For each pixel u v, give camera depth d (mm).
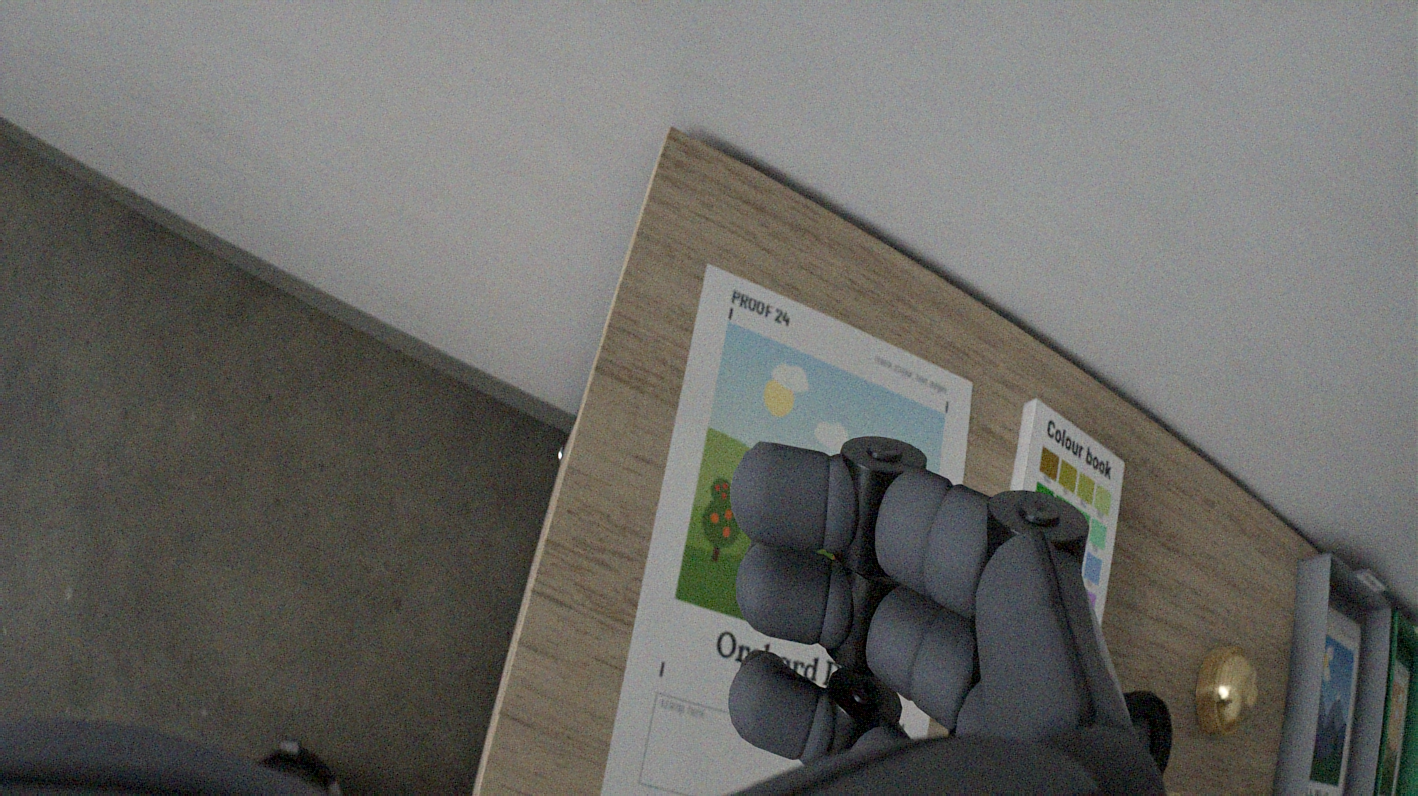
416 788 1136
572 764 405
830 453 484
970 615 83
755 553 106
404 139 648
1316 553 639
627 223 654
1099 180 401
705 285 483
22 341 1030
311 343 1227
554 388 1142
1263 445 547
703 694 433
